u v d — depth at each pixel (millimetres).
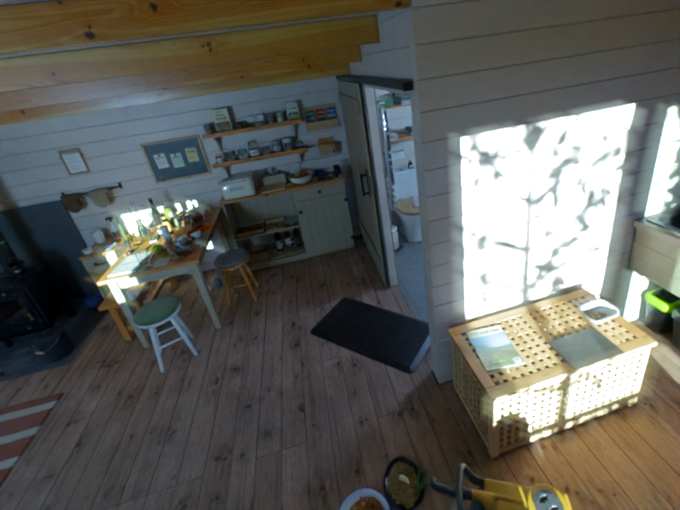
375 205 2975
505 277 2110
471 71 1587
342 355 2653
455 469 1839
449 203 1815
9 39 1153
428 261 1959
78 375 2817
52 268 3644
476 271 2034
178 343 3014
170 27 1248
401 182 4110
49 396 2643
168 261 2822
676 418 1928
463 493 1421
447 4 1454
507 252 2040
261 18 1307
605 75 1766
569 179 1953
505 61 1606
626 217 2178
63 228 3529
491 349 1904
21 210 3379
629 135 1945
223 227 3899
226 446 2116
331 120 3772
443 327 2134
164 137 3478
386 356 2566
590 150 1916
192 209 3755
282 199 4001
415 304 3080
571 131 1839
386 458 1934
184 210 3787
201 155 3617
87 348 3106
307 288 3514
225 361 2752
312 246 3970
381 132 2927
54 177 3371
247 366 2676
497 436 1794
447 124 1649
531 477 1761
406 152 4181
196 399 2457
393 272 3304
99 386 2683
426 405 2192
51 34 1175
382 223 3082
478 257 2000
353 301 3200
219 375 2629
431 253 1905
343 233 4007
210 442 2152
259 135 3694
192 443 2161
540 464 1809
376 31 1942
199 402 2431
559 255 2154
